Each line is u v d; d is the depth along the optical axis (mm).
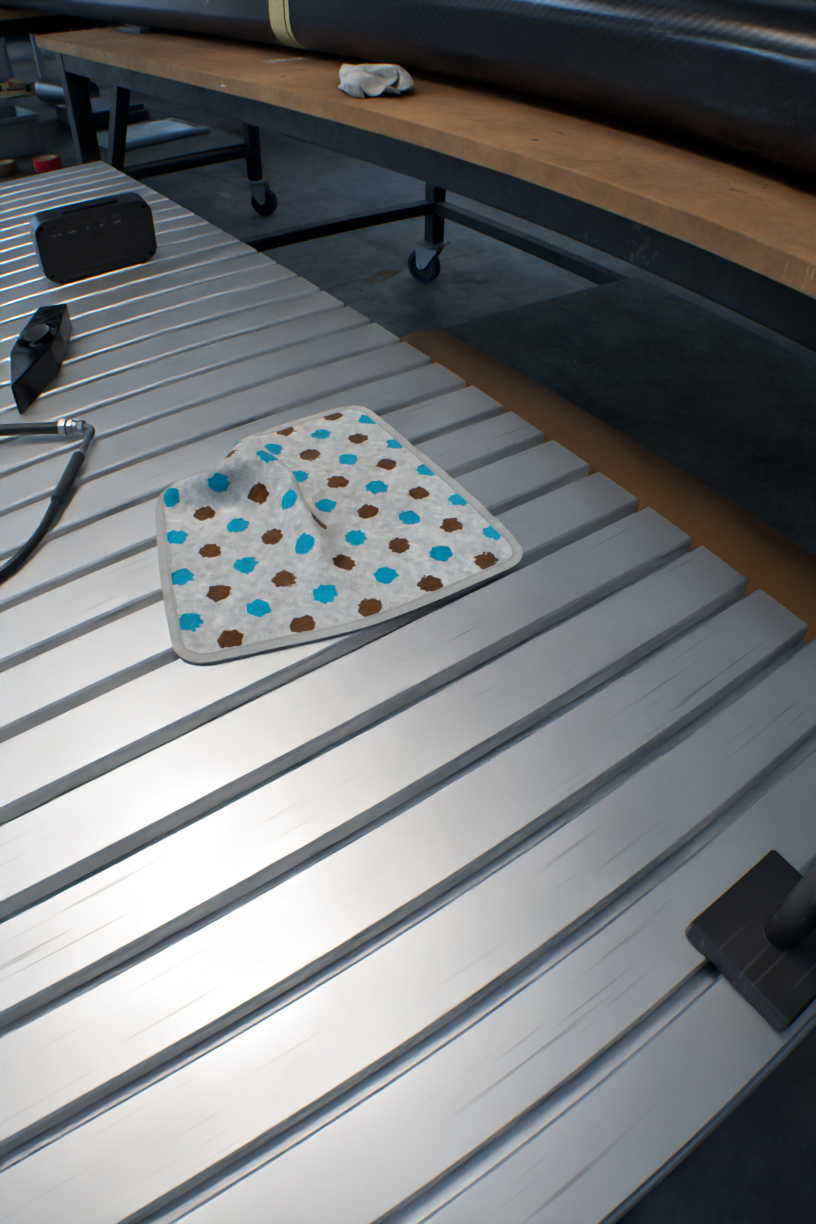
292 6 1023
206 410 605
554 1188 254
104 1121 263
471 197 771
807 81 554
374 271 2757
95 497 525
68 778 371
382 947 319
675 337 1742
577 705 413
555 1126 270
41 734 387
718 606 479
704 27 601
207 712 406
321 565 469
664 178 620
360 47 967
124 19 1505
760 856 351
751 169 679
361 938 325
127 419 596
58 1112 264
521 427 598
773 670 449
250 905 330
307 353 675
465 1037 294
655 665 433
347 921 327
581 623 454
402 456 560
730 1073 282
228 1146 260
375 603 456
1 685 408
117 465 555
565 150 670
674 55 633
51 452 565
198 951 314
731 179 640
